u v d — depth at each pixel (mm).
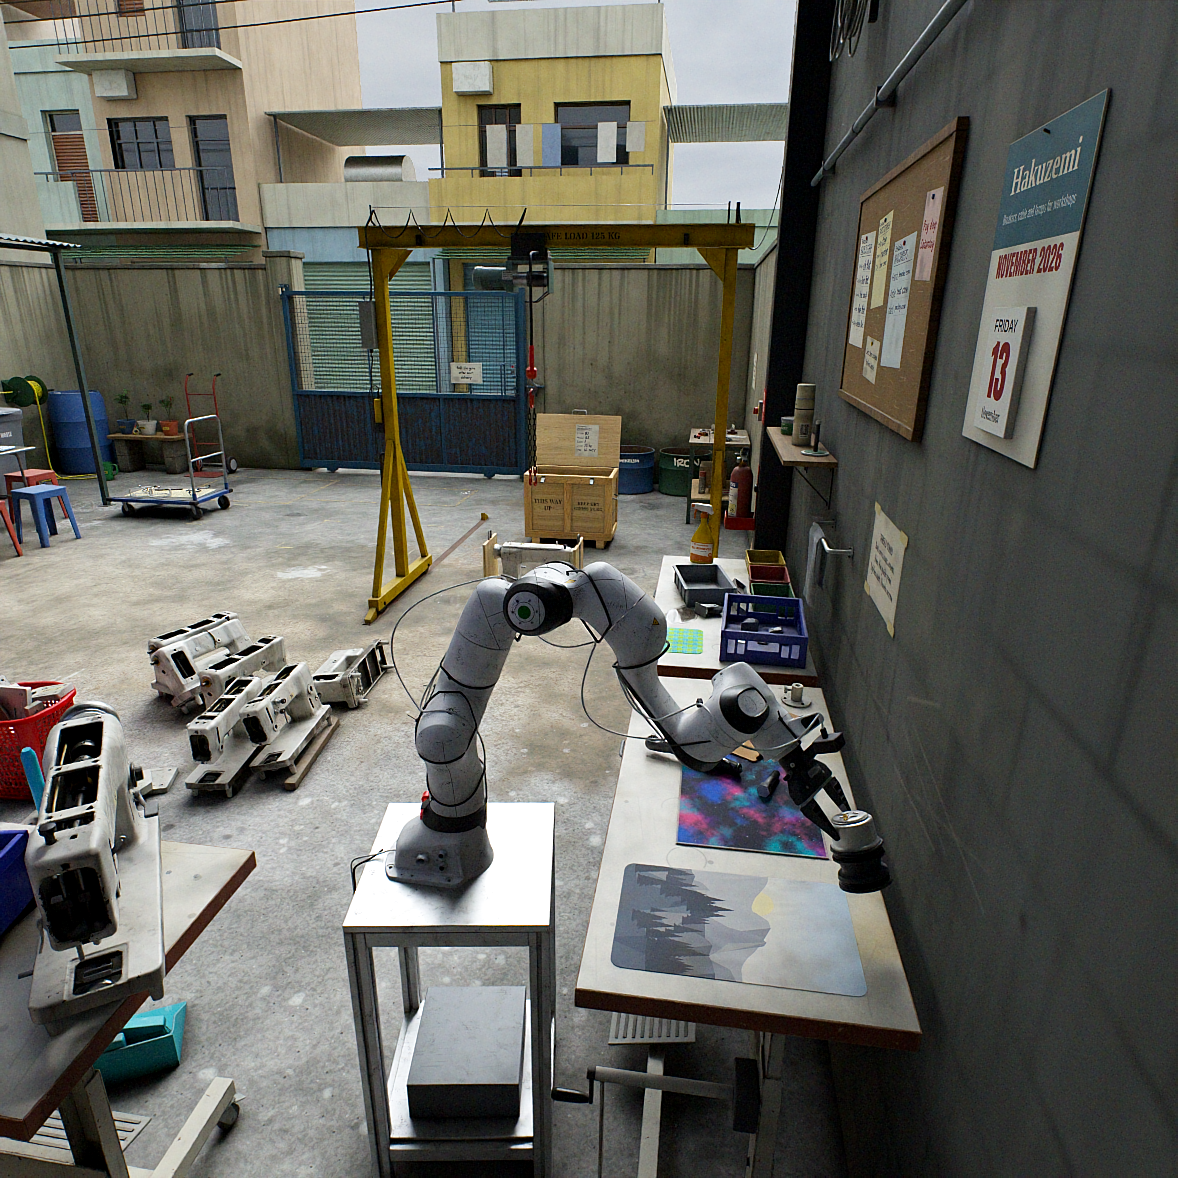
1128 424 773
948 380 1363
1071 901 830
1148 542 727
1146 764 709
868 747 1805
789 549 3606
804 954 1346
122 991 1179
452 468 9098
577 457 6651
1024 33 1101
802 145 3226
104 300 9169
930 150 1499
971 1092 1071
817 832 1662
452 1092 1683
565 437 6650
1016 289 1068
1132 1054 703
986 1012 1037
